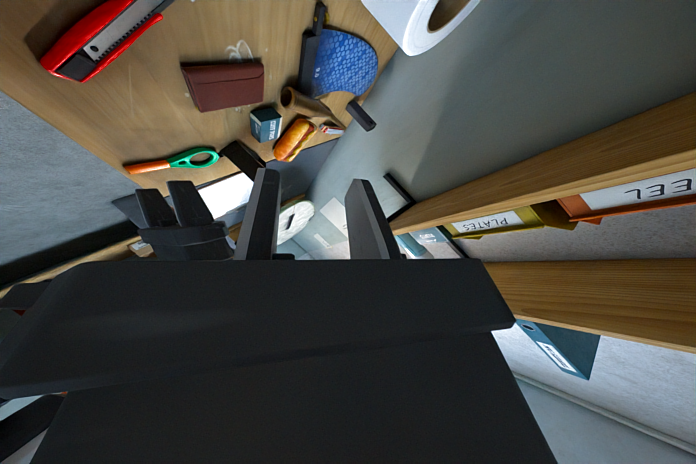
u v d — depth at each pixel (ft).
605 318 1.212
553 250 1.792
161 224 0.812
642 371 2.144
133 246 5.444
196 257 0.717
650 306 1.147
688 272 1.198
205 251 0.742
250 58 0.900
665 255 1.339
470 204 1.139
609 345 2.168
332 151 2.706
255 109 1.205
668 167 0.562
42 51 0.559
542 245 1.823
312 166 2.803
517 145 1.406
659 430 2.668
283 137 1.593
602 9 0.874
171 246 0.715
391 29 0.903
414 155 1.971
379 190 2.684
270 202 0.230
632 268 1.397
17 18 0.491
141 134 0.952
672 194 0.629
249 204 0.220
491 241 2.145
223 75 0.867
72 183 3.599
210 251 0.757
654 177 0.626
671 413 2.319
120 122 0.849
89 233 5.219
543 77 1.113
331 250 6.136
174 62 0.755
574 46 0.983
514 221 0.995
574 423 3.242
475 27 1.136
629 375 2.299
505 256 2.173
